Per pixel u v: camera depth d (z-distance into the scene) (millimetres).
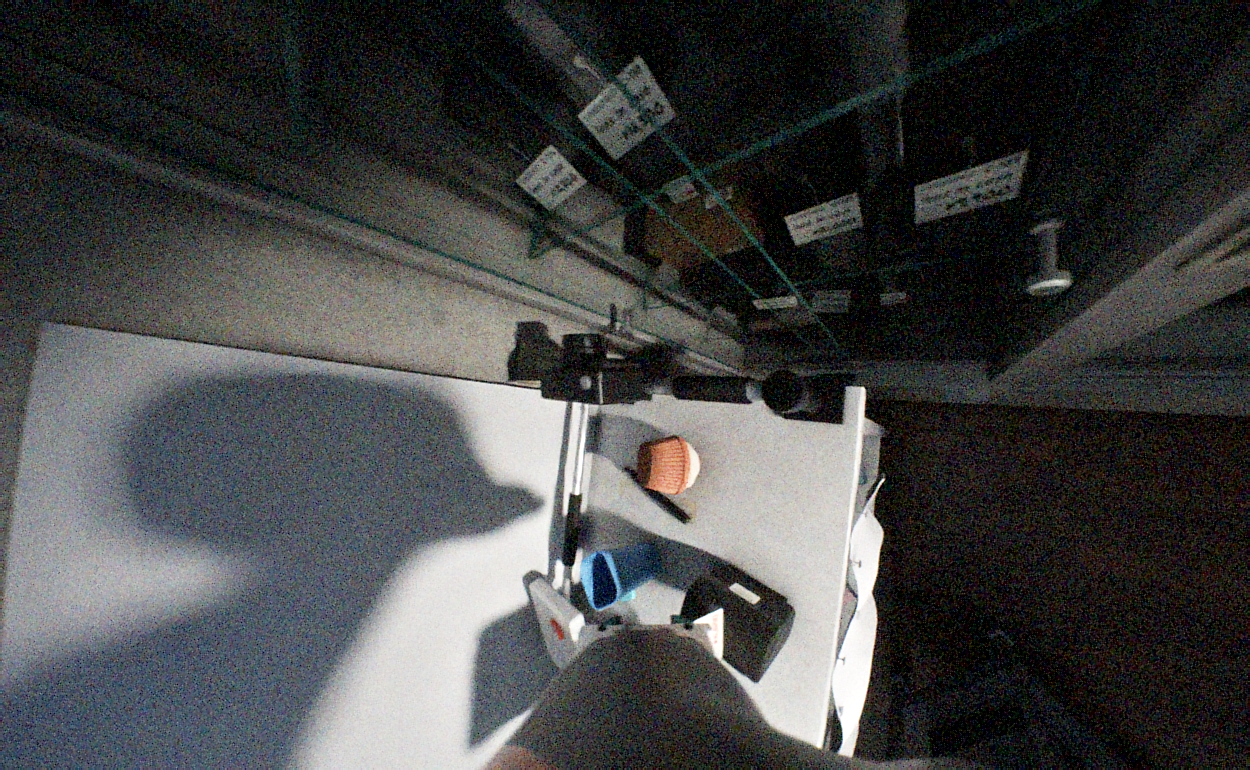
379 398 349
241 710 272
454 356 429
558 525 519
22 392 194
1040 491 832
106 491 220
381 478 353
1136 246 210
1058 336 347
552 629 407
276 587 291
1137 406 634
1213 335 442
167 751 239
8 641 188
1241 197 136
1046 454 832
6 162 183
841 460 304
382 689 354
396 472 363
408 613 373
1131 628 690
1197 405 548
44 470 199
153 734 234
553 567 515
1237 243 157
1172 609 653
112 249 220
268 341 293
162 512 240
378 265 358
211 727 258
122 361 224
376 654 350
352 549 335
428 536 388
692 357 792
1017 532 853
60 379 204
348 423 330
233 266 272
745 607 285
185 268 250
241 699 272
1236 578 600
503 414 451
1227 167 141
